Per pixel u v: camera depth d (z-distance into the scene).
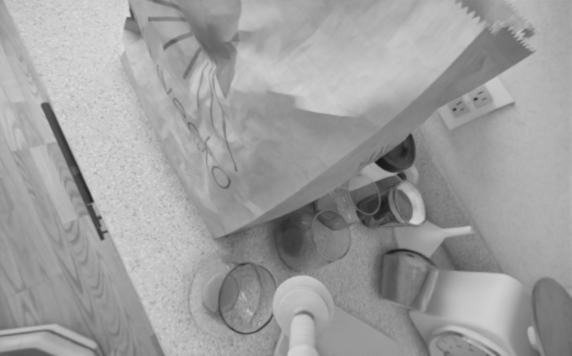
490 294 0.452
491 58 0.177
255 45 0.173
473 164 0.552
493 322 0.407
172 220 0.361
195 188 0.325
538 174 0.481
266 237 0.421
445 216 0.607
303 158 0.187
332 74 0.155
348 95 0.146
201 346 0.329
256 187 0.236
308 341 0.143
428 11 0.121
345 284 0.464
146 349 1.019
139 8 0.256
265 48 0.171
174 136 0.313
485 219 0.570
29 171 1.025
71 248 1.010
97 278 1.018
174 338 0.318
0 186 0.970
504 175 0.519
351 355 0.414
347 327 0.427
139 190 0.354
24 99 1.095
